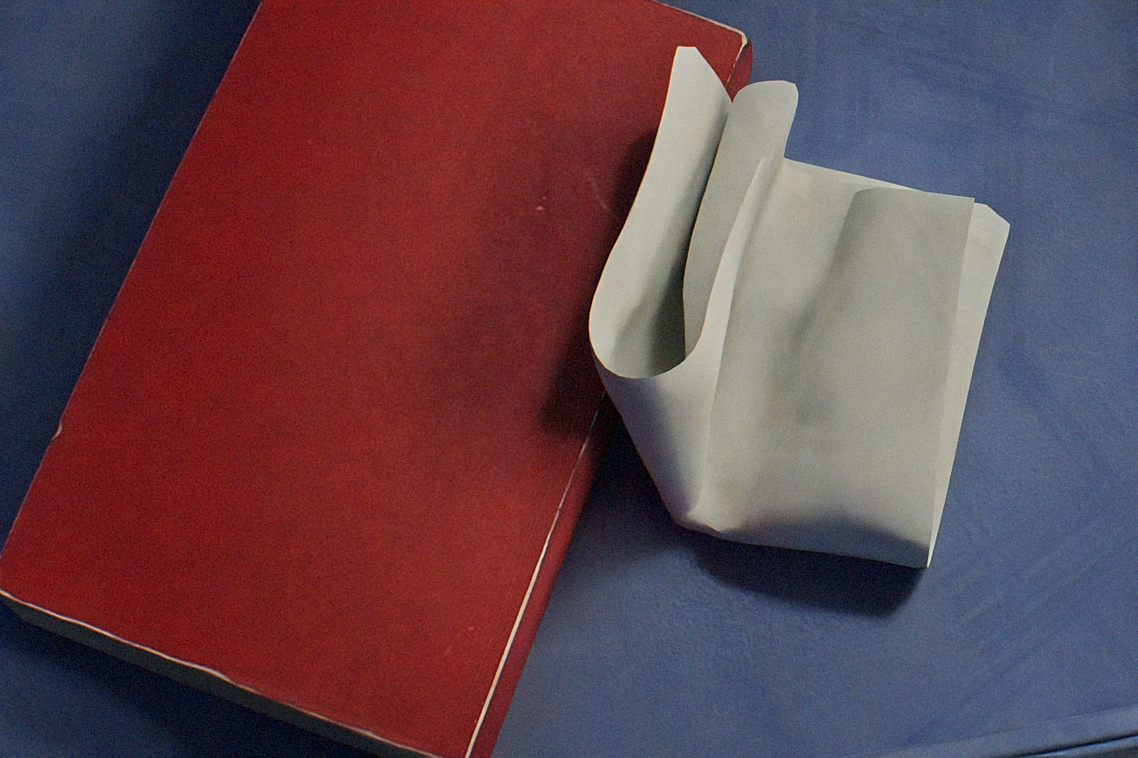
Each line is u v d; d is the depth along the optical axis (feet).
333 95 1.651
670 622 1.609
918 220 1.590
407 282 1.599
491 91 1.667
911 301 1.588
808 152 1.771
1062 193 1.782
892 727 1.597
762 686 1.598
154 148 1.708
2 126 1.700
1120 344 1.736
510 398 1.574
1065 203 1.779
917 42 1.821
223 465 1.529
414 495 1.537
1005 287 1.744
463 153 1.645
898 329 1.585
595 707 1.578
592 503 1.638
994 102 1.807
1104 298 1.750
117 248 1.672
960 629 1.632
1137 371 1.729
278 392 1.555
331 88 1.653
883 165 1.774
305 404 1.554
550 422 1.570
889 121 1.790
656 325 1.617
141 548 1.497
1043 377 1.718
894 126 1.789
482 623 1.507
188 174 1.612
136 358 1.551
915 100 1.800
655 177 1.572
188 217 1.599
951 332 1.598
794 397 1.617
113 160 1.700
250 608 1.491
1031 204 1.775
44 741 1.516
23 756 1.509
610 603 1.610
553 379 1.583
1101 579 1.659
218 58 1.745
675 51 1.698
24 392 1.617
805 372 1.608
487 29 1.687
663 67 1.691
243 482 1.526
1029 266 1.754
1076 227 1.771
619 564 1.622
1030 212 1.772
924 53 1.818
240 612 1.489
